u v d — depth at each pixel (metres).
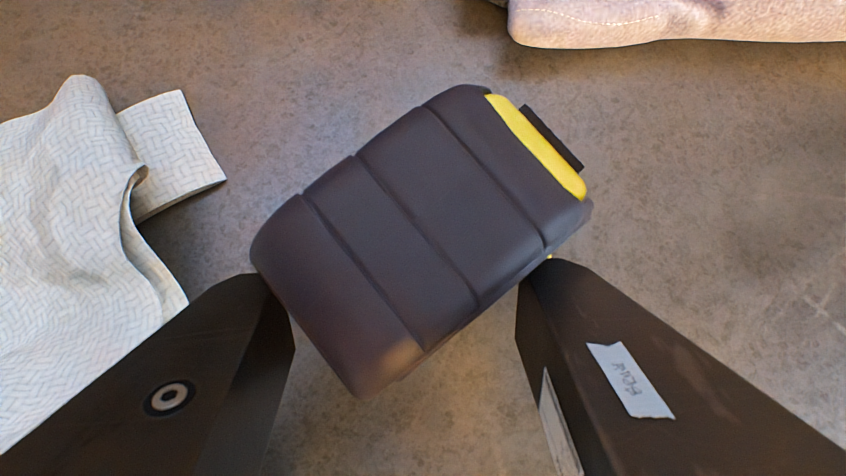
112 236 0.140
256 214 0.177
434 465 0.161
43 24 0.190
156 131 0.177
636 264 0.179
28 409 0.126
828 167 0.192
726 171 0.190
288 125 0.186
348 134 0.186
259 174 0.181
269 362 0.104
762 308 0.178
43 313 0.159
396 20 0.198
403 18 0.198
